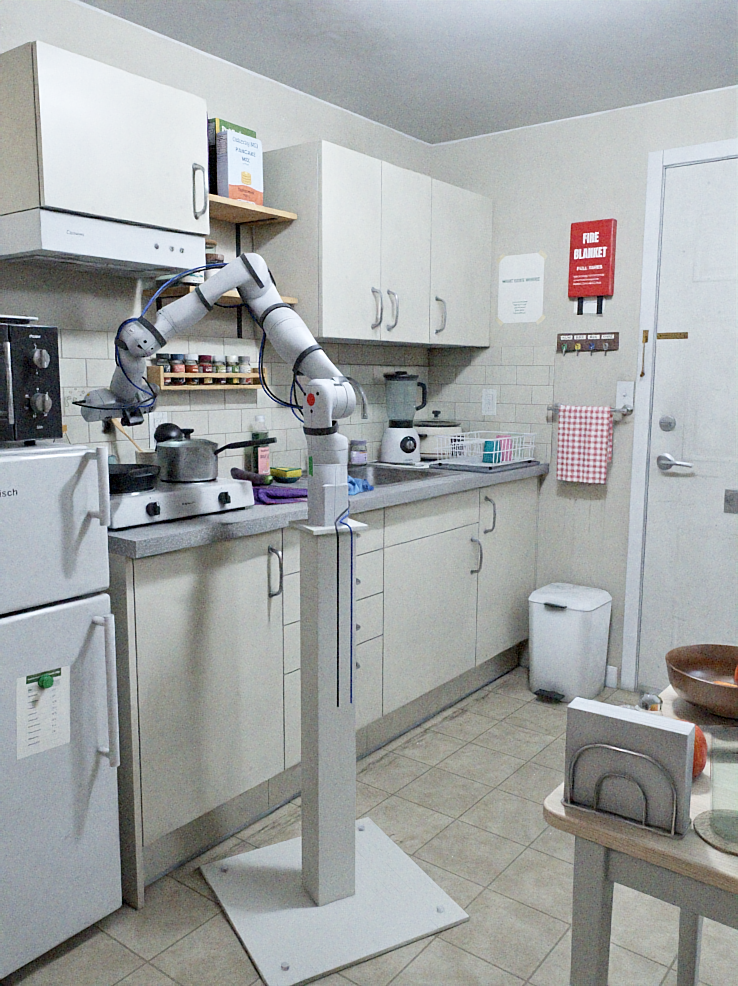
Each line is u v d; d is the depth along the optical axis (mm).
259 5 2283
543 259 3390
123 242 2096
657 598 3256
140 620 1901
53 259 2056
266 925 1904
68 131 1929
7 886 1681
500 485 3230
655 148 3074
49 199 1906
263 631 2232
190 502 2092
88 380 2384
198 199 2248
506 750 2825
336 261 2726
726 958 1828
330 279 2710
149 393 2103
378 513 2603
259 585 2204
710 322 3022
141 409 2201
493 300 3550
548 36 2480
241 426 2882
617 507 3314
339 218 2718
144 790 1957
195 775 2083
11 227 1990
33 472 1643
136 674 1912
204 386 2643
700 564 3137
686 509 3149
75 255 2021
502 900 2021
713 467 3072
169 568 1955
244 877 2084
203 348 2713
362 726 2639
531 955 1831
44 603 1692
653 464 3207
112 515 1911
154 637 1938
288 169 2714
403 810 2433
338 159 2688
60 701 1739
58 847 1768
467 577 3089
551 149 3319
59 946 1852
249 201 2602
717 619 3121
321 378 1913
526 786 2580
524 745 2864
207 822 2221
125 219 2072
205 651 2071
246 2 2265
